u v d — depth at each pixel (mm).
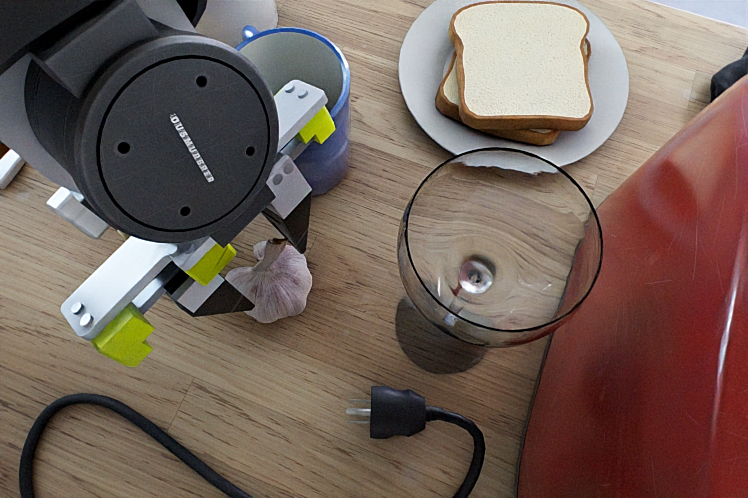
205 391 349
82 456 336
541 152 393
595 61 421
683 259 208
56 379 352
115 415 344
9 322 365
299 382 350
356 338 360
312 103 262
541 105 382
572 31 404
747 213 186
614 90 408
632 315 232
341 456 335
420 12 453
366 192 396
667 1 1618
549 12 410
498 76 393
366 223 388
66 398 341
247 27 349
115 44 117
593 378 249
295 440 338
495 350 357
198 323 364
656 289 219
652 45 440
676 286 205
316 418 343
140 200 134
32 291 372
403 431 313
